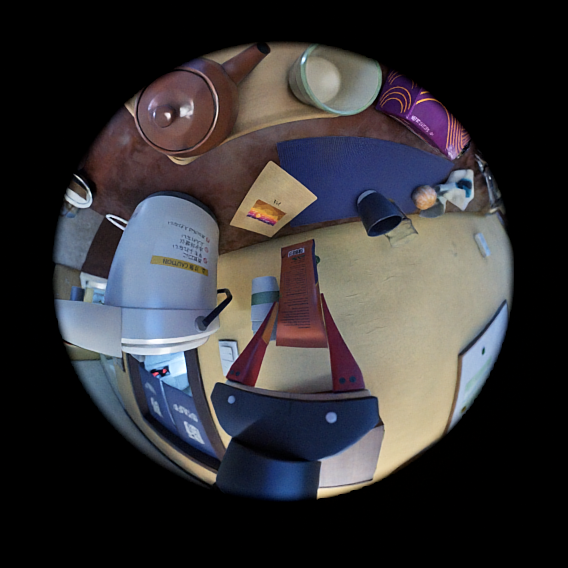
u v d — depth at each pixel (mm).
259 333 124
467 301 157
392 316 242
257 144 118
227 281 379
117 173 61
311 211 267
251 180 173
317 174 174
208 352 321
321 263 328
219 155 120
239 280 370
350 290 290
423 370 163
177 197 141
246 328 321
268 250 378
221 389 65
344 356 70
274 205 236
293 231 342
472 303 144
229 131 71
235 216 245
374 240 310
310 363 258
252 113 75
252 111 72
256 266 371
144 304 84
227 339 322
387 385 186
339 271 311
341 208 263
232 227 280
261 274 359
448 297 195
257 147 122
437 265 232
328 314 118
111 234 499
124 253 83
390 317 243
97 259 374
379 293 268
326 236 348
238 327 326
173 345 102
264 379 266
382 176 167
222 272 395
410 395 148
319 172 170
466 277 176
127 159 57
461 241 208
